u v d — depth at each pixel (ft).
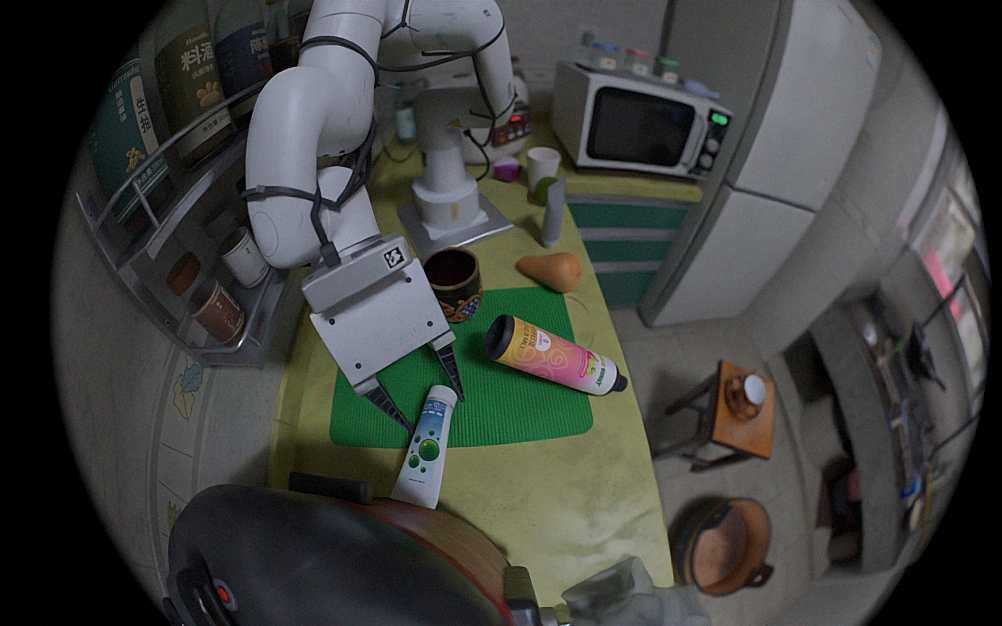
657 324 4.182
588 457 1.135
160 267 0.401
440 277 1.510
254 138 0.407
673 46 2.258
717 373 2.499
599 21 2.318
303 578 0.213
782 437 3.240
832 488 2.240
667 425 3.538
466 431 1.178
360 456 1.075
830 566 1.309
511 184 2.370
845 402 2.182
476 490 1.039
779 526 2.337
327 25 0.388
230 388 0.734
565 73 2.174
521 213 2.112
